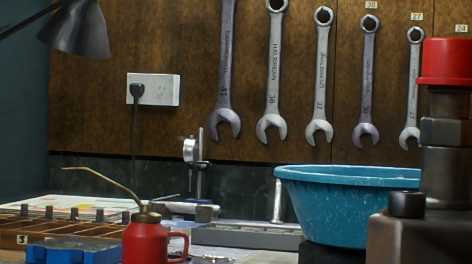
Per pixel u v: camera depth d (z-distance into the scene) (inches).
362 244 79.28
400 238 11.60
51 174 124.91
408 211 11.78
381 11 114.85
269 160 118.06
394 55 114.63
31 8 125.80
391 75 114.75
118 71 121.95
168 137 120.72
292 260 90.25
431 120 13.00
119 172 122.93
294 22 117.08
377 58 115.06
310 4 116.62
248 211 119.47
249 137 118.53
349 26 115.70
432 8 113.56
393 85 114.72
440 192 12.97
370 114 114.68
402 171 90.31
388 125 114.94
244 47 118.45
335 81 116.18
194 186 120.87
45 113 125.65
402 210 11.79
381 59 114.96
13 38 126.42
